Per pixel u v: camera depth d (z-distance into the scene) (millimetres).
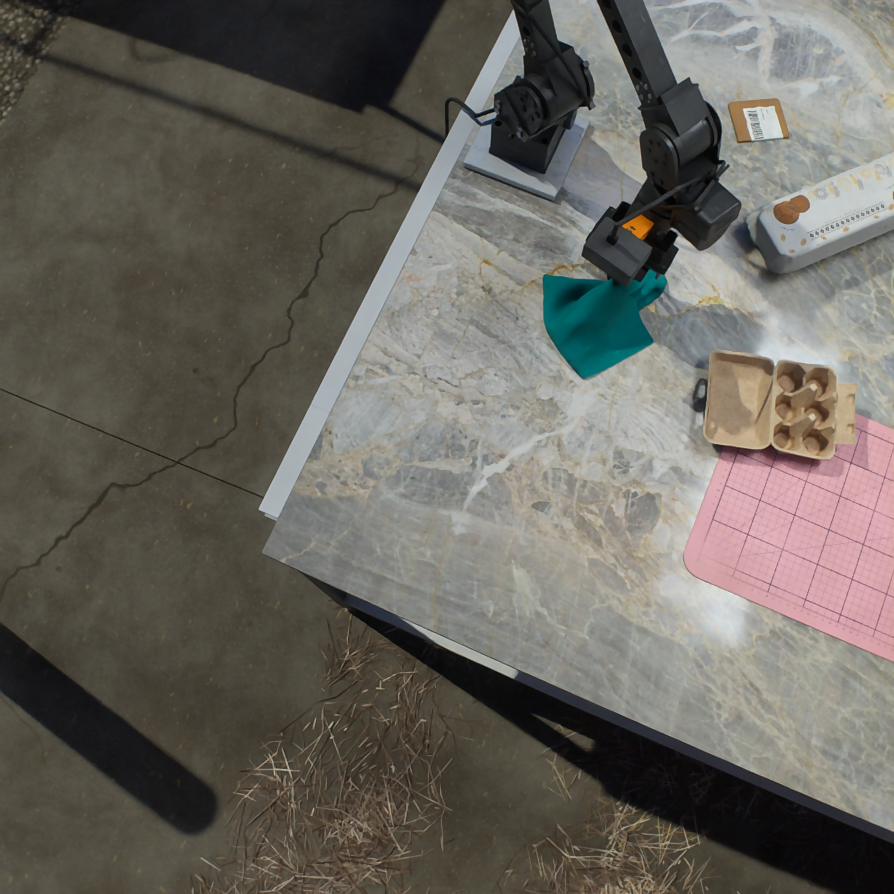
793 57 1363
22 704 1847
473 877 1749
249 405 2004
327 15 2268
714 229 1017
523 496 1194
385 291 1274
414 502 1194
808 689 1123
